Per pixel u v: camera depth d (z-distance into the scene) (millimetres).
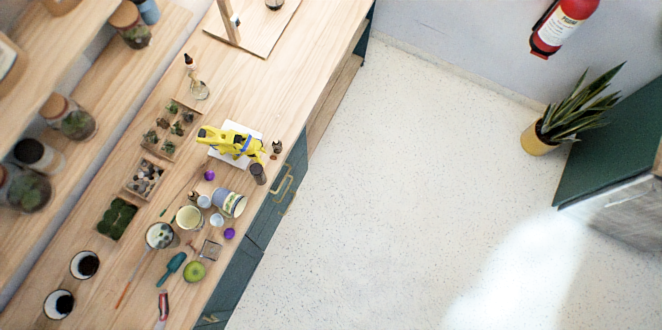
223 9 1690
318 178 2733
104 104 1432
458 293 2568
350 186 2726
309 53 1938
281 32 1940
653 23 1962
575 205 2489
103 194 1732
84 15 1158
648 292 2608
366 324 2503
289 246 2611
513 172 2788
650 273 2640
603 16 2045
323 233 2639
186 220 1686
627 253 2669
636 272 2638
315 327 2489
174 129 1760
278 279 2555
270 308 2509
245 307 2506
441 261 2617
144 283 1644
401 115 2871
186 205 1616
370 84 2926
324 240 2628
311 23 1981
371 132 2830
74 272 1602
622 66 2144
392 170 2764
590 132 2671
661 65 2142
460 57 2787
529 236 2677
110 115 1422
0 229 1309
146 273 1654
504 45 2511
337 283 2561
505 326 2526
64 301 1598
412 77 2951
